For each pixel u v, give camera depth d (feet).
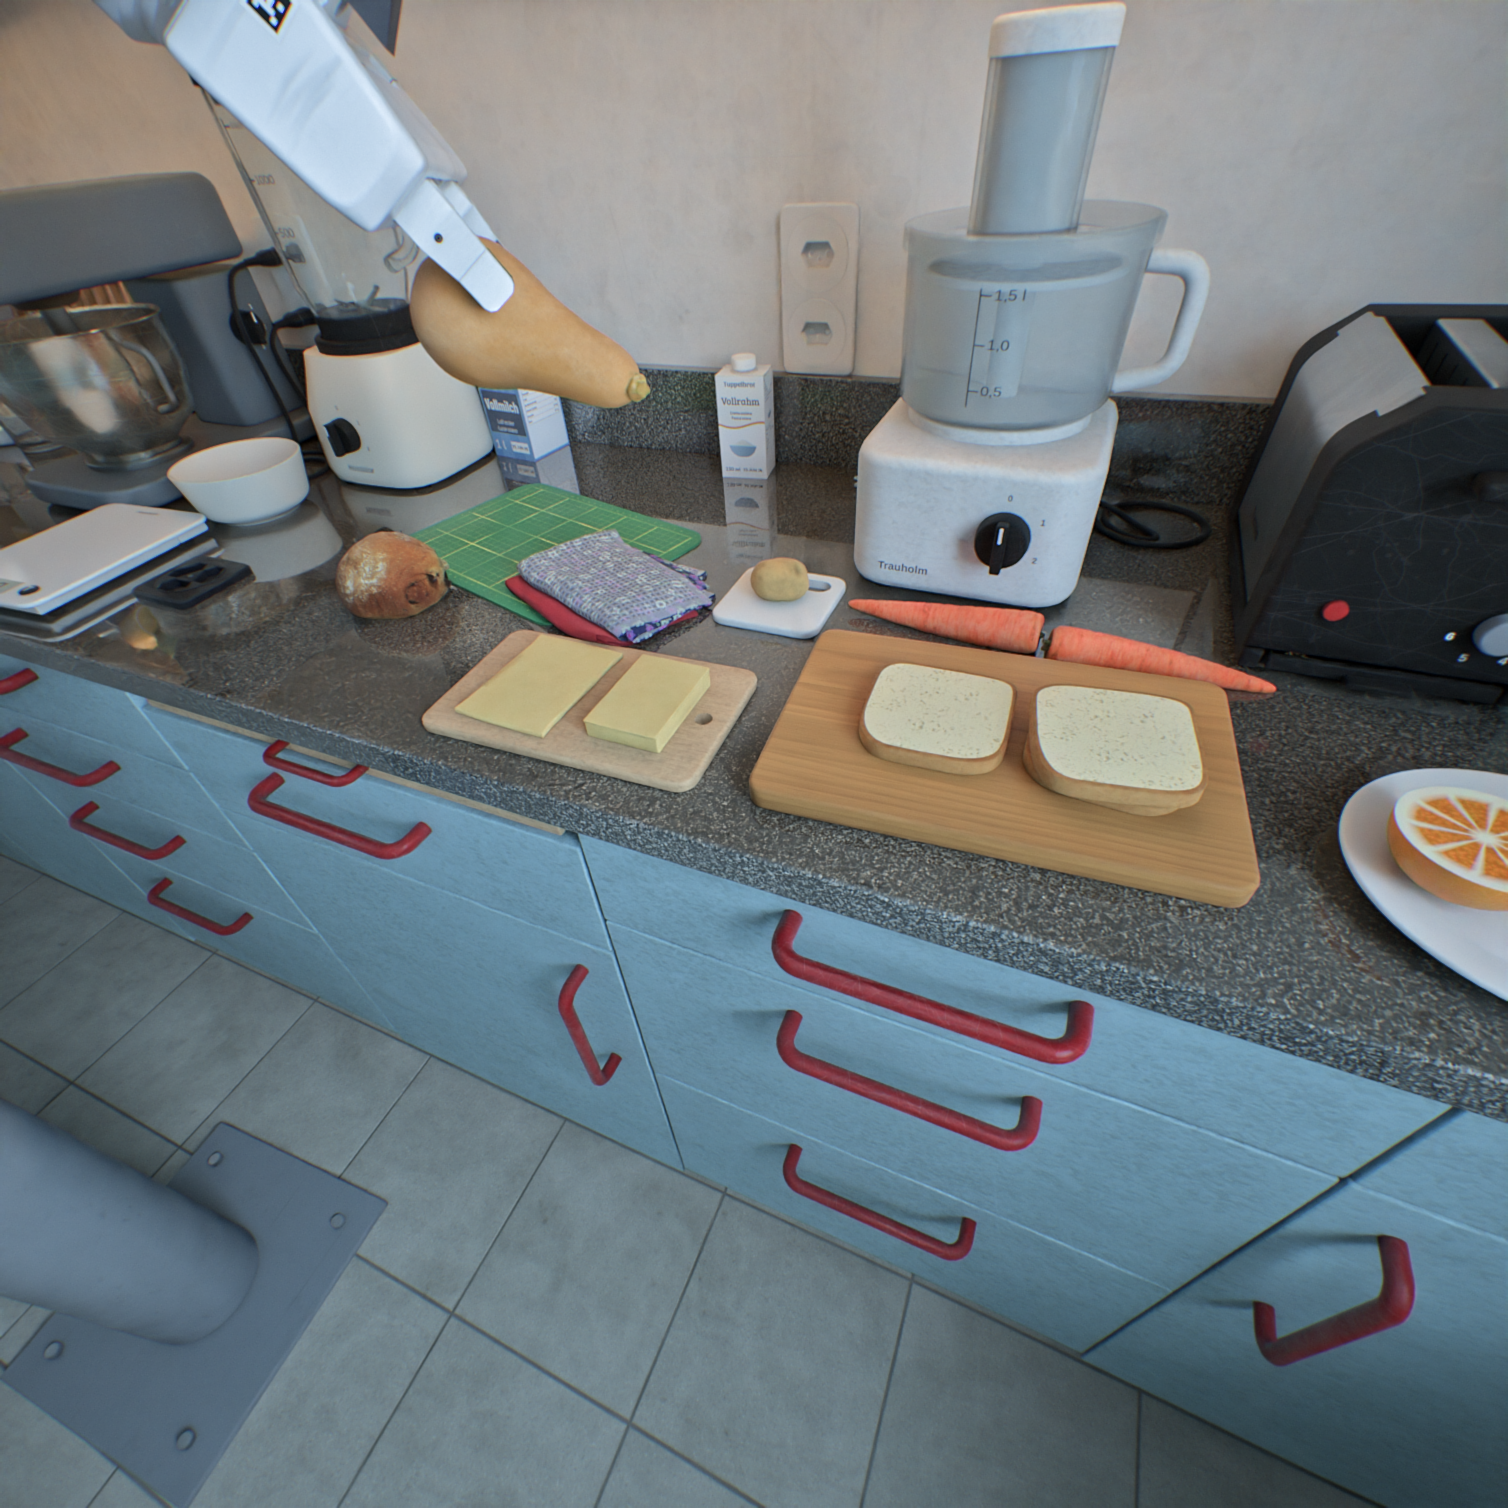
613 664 1.969
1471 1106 1.145
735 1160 3.097
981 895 1.395
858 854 1.489
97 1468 3.192
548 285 3.030
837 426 2.862
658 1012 2.387
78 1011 4.856
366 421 2.897
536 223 2.886
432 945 2.872
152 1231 3.063
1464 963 1.174
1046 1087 1.734
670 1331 3.388
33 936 5.342
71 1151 2.777
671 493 2.880
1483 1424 1.928
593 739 1.758
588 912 2.116
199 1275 3.302
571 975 2.360
